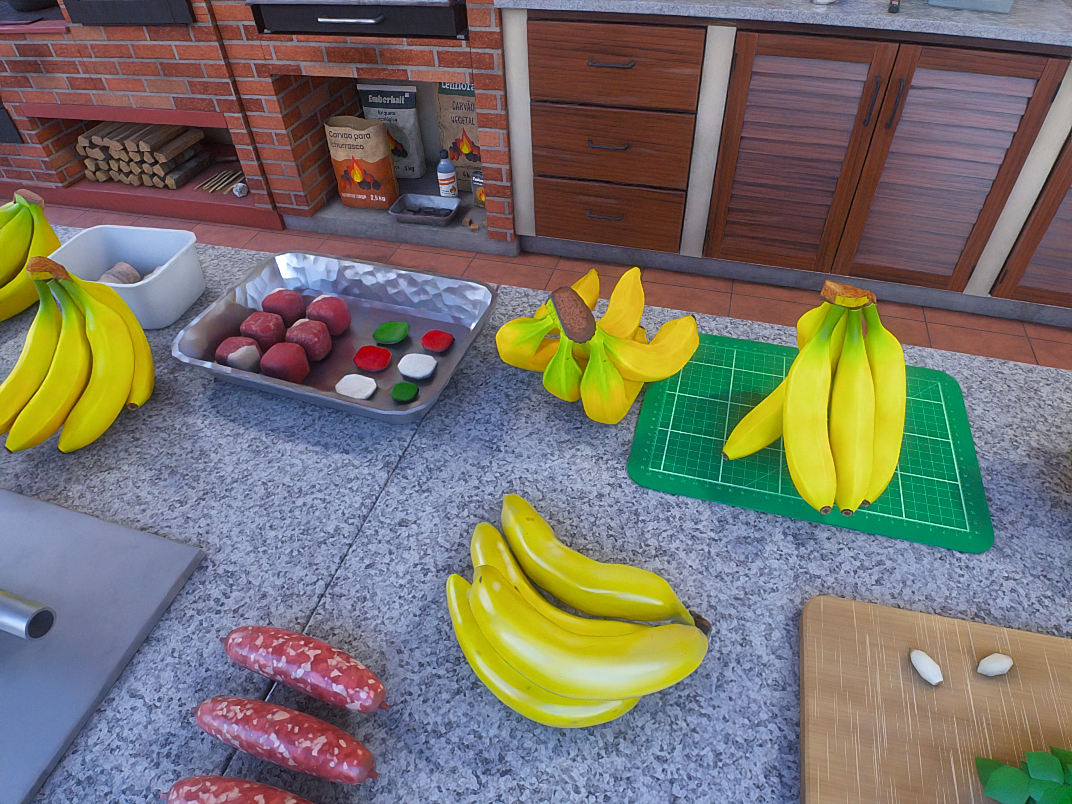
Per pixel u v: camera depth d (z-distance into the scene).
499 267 2.427
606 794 0.389
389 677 0.446
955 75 1.644
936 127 1.742
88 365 0.605
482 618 0.410
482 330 0.717
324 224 2.625
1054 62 1.547
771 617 0.467
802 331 0.565
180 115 2.403
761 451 0.577
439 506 0.549
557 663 0.376
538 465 0.578
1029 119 1.650
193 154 2.881
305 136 2.462
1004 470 0.553
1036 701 0.399
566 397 0.579
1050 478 0.545
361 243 2.589
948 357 0.660
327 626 0.474
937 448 0.571
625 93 1.920
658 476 0.561
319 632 0.471
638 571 0.426
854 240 2.023
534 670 0.381
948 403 0.610
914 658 0.417
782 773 0.393
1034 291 1.957
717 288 2.286
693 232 2.189
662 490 0.551
